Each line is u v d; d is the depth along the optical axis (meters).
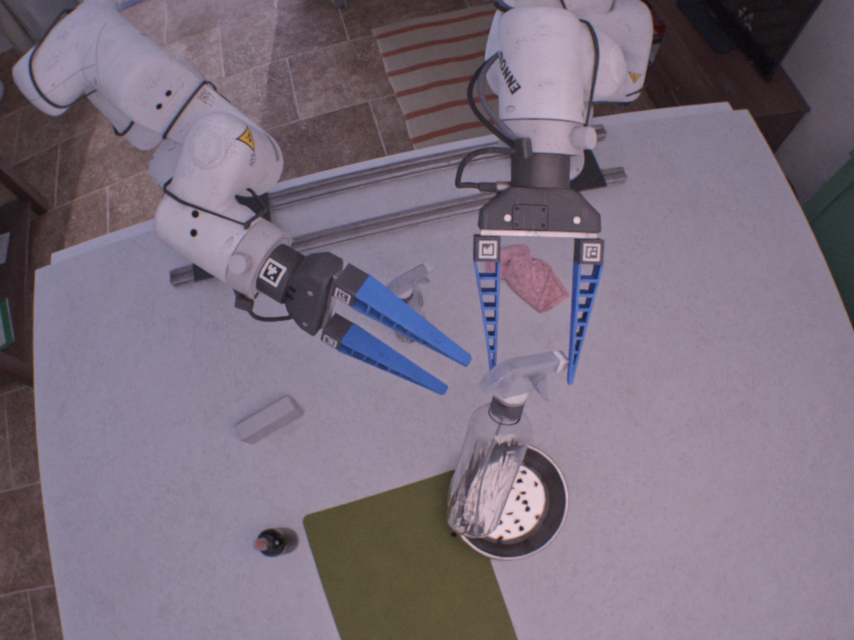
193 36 2.528
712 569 0.932
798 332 1.080
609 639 0.901
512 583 0.944
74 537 0.970
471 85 0.503
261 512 0.993
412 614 0.927
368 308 0.507
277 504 0.998
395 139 2.258
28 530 1.758
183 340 1.104
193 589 0.943
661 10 1.920
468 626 0.917
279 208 1.190
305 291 0.520
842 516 0.945
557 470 0.943
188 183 0.506
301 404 1.059
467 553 0.961
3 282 1.951
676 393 1.048
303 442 1.035
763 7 1.564
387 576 0.950
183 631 0.914
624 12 0.794
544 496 0.982
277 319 0.603
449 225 1.173
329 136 2.272
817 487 0.969
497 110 2.292
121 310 1.129
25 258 1.983
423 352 1.087
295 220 1.186
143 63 0.507
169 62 0.532
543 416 1.042
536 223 0.485
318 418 1.050
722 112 1.273
